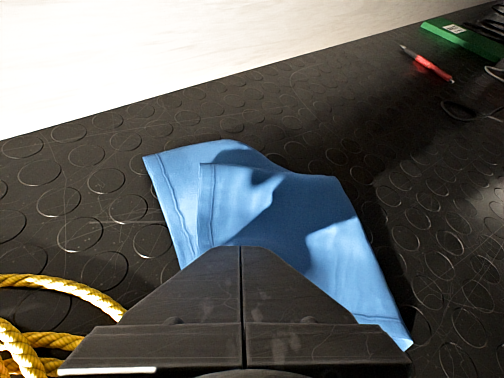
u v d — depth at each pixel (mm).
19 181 169
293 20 362
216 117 255
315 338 57
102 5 193
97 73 223
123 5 203
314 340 56
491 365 160
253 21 310
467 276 199
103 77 229
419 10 719
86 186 177
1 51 171
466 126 364
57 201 166
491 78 529
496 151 336
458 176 281
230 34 298
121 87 247
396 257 196
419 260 198
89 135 207
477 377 153
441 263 201
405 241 207
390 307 156
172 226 167
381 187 242
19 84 189
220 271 102
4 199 160
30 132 196
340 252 175
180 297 82
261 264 111
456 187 268
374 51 481
